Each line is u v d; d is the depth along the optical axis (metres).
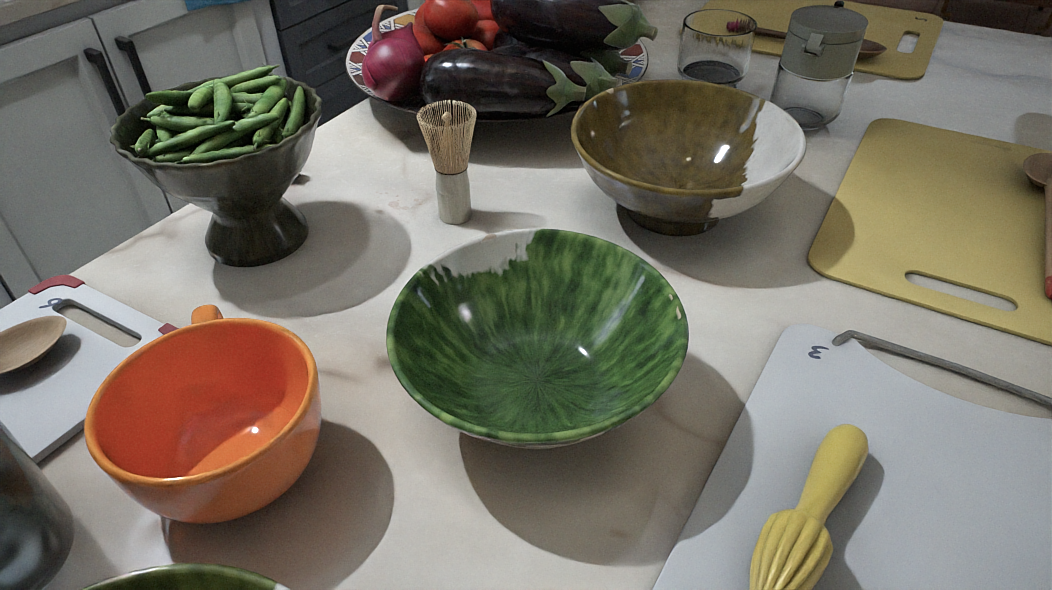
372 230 0.693
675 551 0.431
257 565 0.436
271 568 0.435
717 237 0.679
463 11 0.850
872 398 0.519
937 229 0.677
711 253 0.660
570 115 0.865
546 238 0.547
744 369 0.552
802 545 0.393
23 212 1.297
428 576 0.429
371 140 0.824
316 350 0.572
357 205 0.725
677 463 0.488
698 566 0.424
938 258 0.644
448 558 0.438
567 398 0.504
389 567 0.434
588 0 0.751
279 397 0.505
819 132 0.826
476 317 0.538
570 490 0.473
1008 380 0.541
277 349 0.486
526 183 0.753
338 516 0.460
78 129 1.329
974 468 0.474
